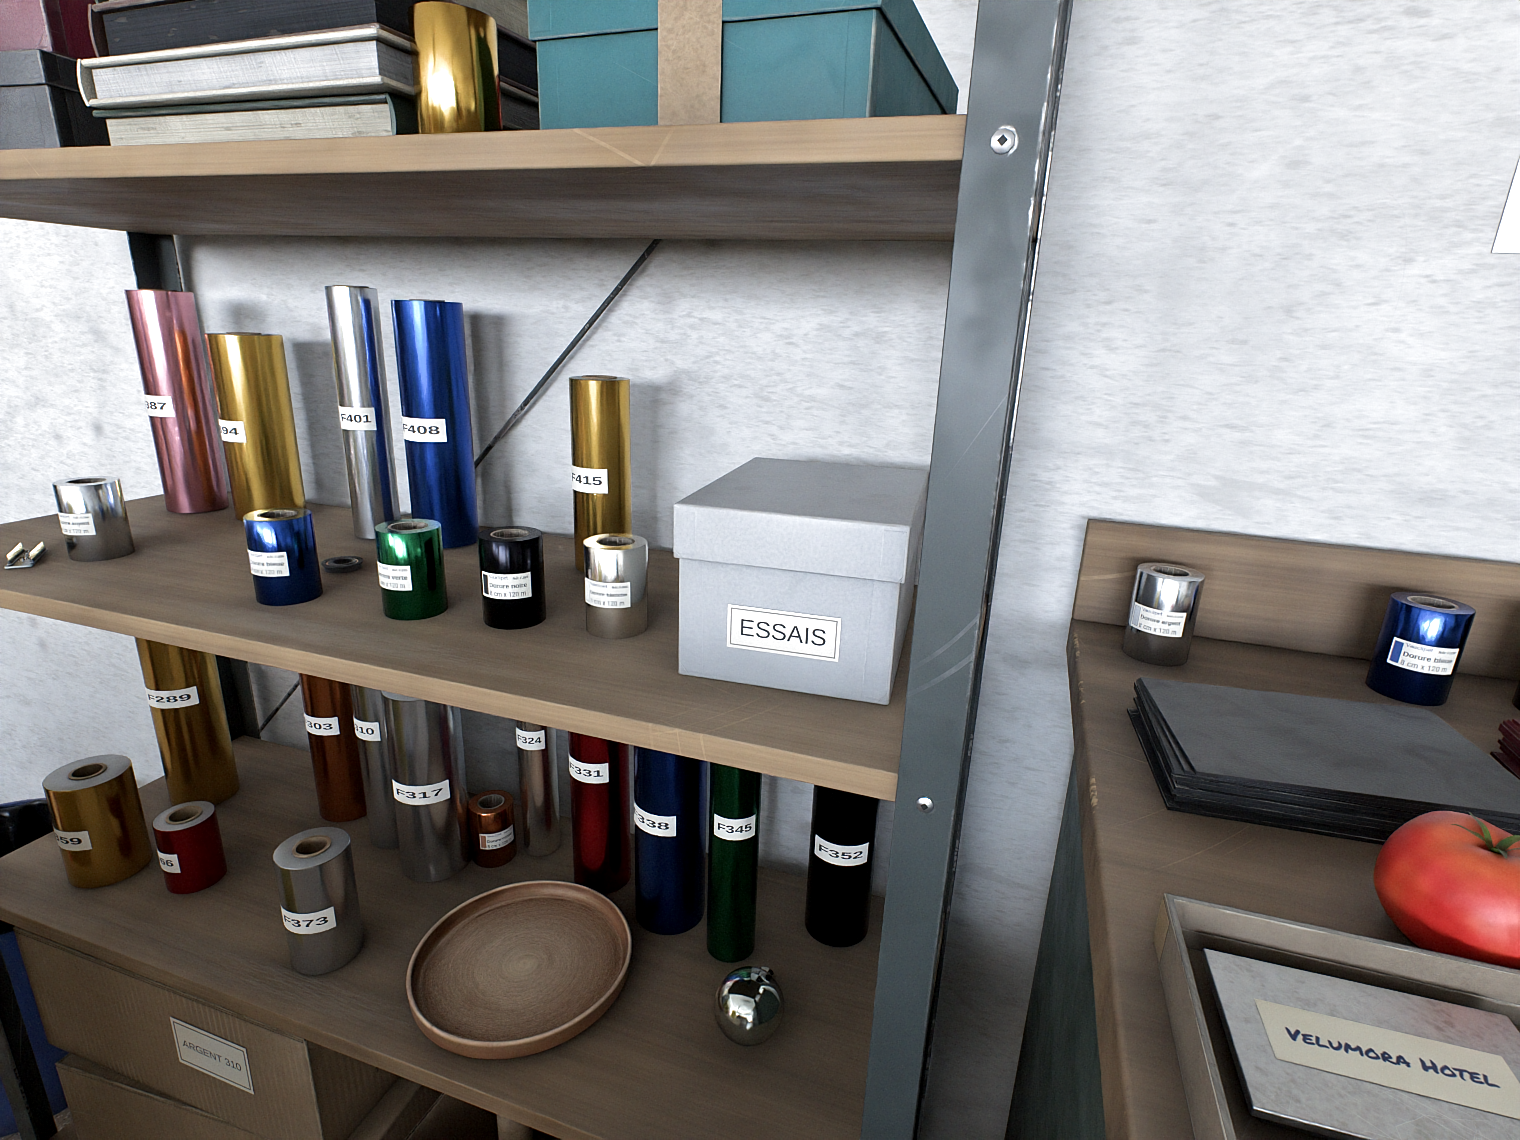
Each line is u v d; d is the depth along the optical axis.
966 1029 0.905
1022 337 0.665
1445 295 0.587
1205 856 0.390
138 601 0.633
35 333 1.076
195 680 0.923
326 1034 0.676
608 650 0.576
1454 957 0.298
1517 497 0.607
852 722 0.486
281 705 1.098
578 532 0.734
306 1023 0.683
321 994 0.713
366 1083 0.824
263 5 0.469
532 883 0.829
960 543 0.382
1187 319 0.643
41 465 1.148
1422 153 0.569
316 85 0.456
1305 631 0.648
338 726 0.912
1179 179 0.619
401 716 0.794
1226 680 0.592
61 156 0.499
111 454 1.094
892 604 0.489
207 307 0.967
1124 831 0.407
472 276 0.840
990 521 0.374
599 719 0.487
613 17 0.418
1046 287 0.669
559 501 0.883
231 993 0.710
